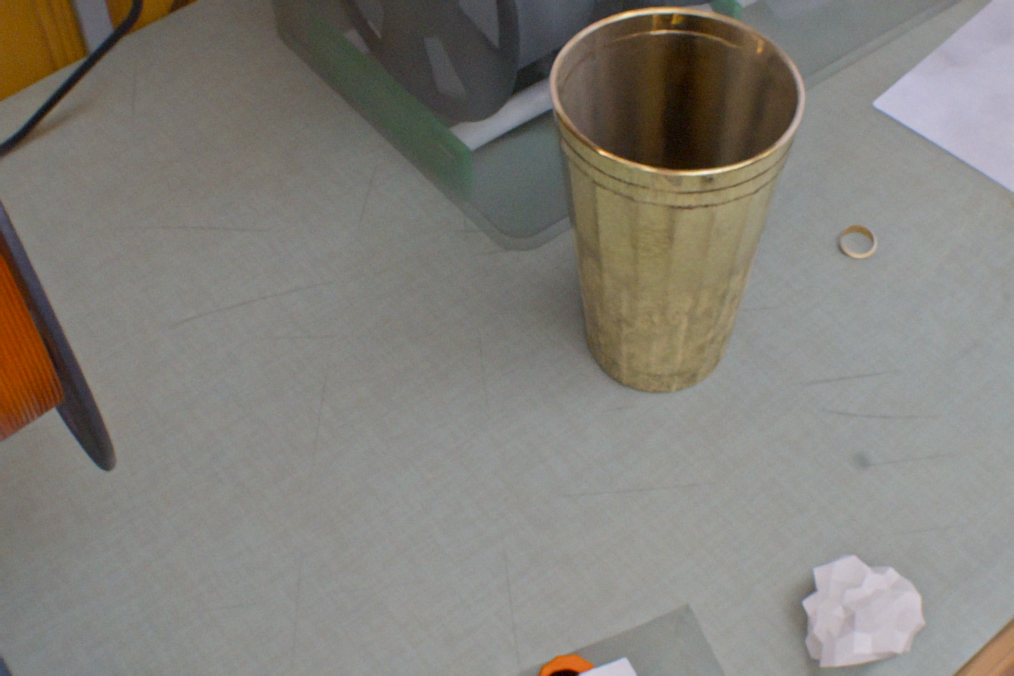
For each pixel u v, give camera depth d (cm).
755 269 67.6
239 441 62.1
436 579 57.4
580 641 55.4
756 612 55.9
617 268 56.1
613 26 55.6
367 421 62.6
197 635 55.9
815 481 59.8
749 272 58.8
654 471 60.4
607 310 59.2
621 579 57.1
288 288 67.8
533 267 68.1
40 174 73.7
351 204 71.2
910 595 53.3
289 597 57.0
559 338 65.3
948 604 55.6
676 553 57.8
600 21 55.3
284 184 72.3
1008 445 60.5
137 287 68.2
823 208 70.1
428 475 60.7
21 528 59.3
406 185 72.0
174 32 81.1
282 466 61.2
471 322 66.0
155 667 55.0
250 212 71.1
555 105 52.1
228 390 63.9
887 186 71.0
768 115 56.1
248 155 73.9
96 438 36.4
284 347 65.4
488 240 69.3
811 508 58.9
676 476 60.2
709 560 57.5
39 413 39.0
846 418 61.8
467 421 62.4
